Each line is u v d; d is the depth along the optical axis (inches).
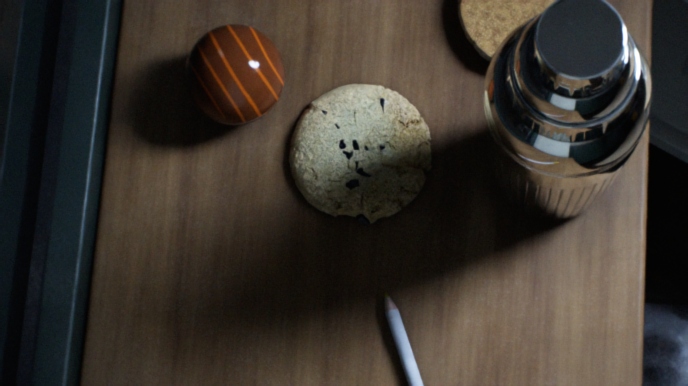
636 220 37.94
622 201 38.07
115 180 39.01
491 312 37.61
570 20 29.65
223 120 37.82
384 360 37.48
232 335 37.86
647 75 32.11
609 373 37.07
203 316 38.02
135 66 39.72
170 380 37.69
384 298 37.64
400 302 37.81
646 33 39.09
